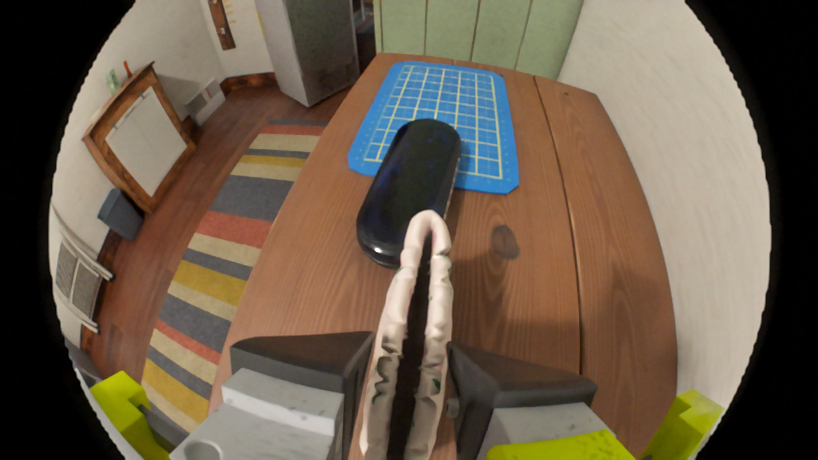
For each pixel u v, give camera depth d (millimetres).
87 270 746
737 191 105
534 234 227
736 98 66
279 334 180
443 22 515
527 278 206
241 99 1820
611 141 307
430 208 201
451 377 85
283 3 1013
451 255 216
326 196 244
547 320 188
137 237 1143
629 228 232
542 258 215
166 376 784
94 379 564
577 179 263
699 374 120
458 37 543
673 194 208
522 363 69
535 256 216
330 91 1729
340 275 205
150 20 730
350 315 189
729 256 116
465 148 276
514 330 185
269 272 204
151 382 750
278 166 1386
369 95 334
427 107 314
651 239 225
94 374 551
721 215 131
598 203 247
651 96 233
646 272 206
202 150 1504
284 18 1098
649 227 233
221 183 1336
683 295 176
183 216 1219
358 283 202
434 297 95
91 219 833
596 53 365
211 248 1118
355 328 184
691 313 158
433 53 593
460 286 202
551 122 316
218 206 1248
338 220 231
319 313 189
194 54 1359
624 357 167
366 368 83
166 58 1107
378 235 190
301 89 1550
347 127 297
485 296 198
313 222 229
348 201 241
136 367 769
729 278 113
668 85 193
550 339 180
